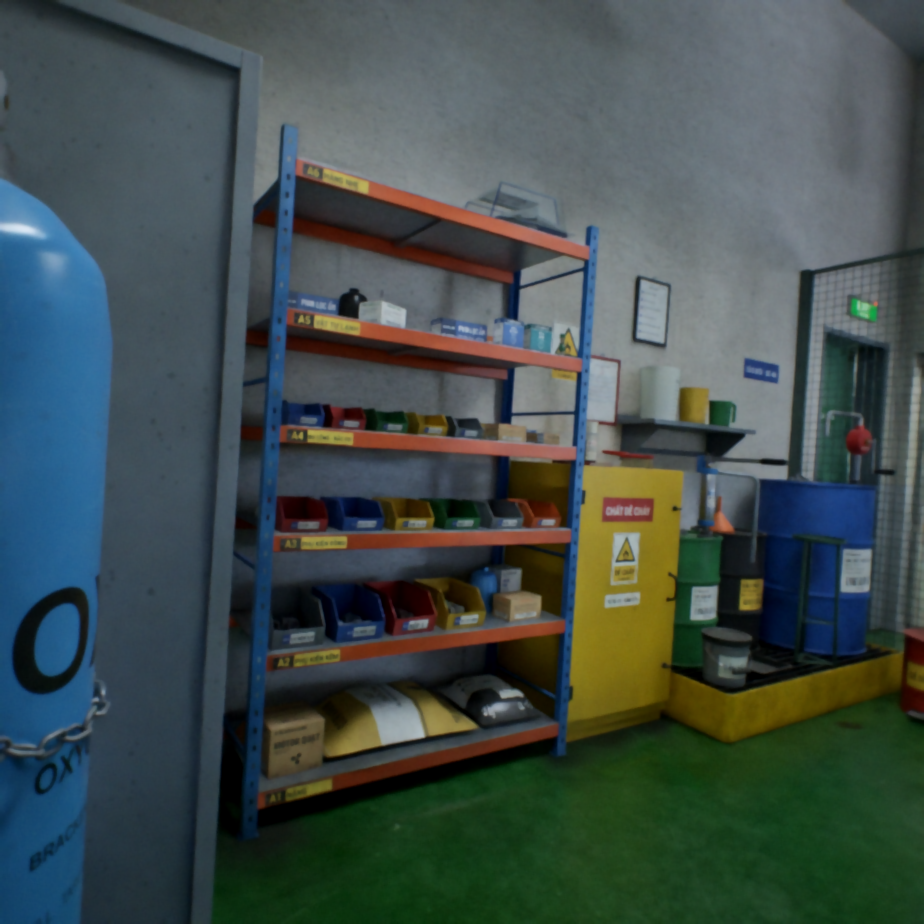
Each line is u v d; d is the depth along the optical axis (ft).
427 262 8.380
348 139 7.863
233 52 3.066
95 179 2.821
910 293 15.447
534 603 7.808
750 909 5.373
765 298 12.594
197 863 3.136
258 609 5.840
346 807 6.505
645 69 10.552
